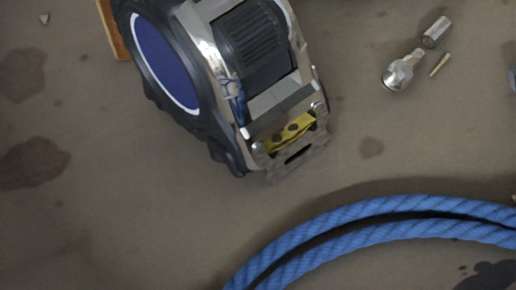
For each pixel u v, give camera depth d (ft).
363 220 1.859
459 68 2.042
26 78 2.184
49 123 2.099
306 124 1.940
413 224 1.808
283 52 1.889
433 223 1.803
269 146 1.920
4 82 2.185
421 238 1.820
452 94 2.005
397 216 1.854
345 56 2.101
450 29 2.086
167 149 2.017
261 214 1.896
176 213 1.923
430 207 1.833
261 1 1.851
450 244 1.805
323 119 1.943
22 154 2.058
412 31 2.118
